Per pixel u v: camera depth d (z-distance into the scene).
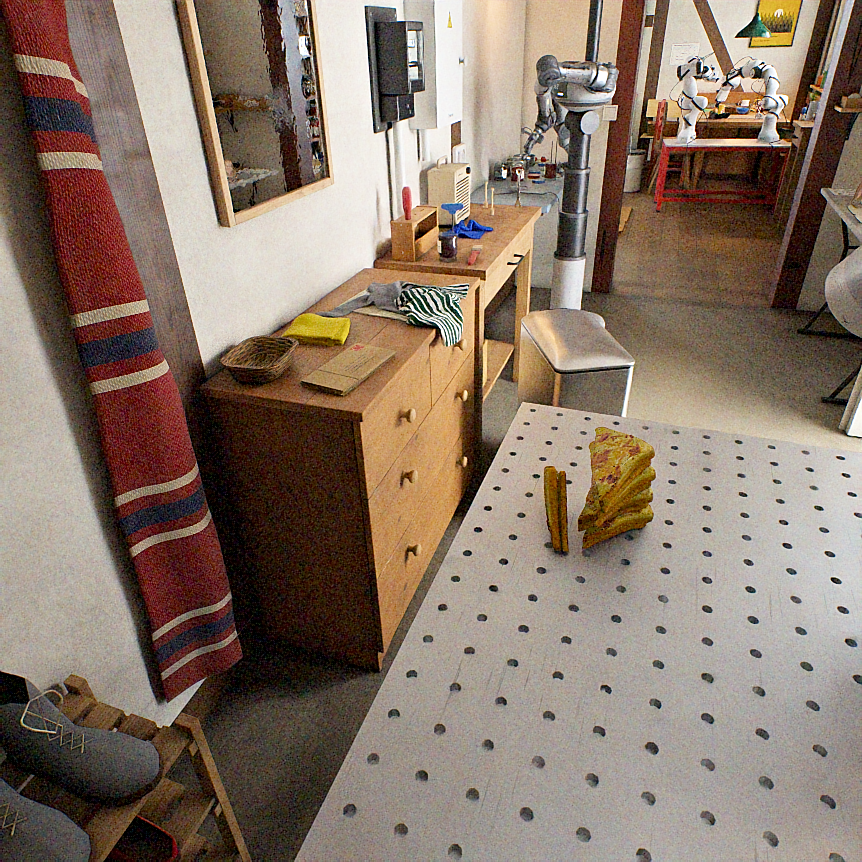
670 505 0.911
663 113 7.107
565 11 3.494
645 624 0.728
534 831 0.541
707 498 0.922
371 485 1.402
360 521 1.441
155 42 1.126
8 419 0.970
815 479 0.954
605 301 4.094
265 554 1.626
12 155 0.913
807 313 3.827
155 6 1.114
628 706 0.640
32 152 0.941
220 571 1.398
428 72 2.134
